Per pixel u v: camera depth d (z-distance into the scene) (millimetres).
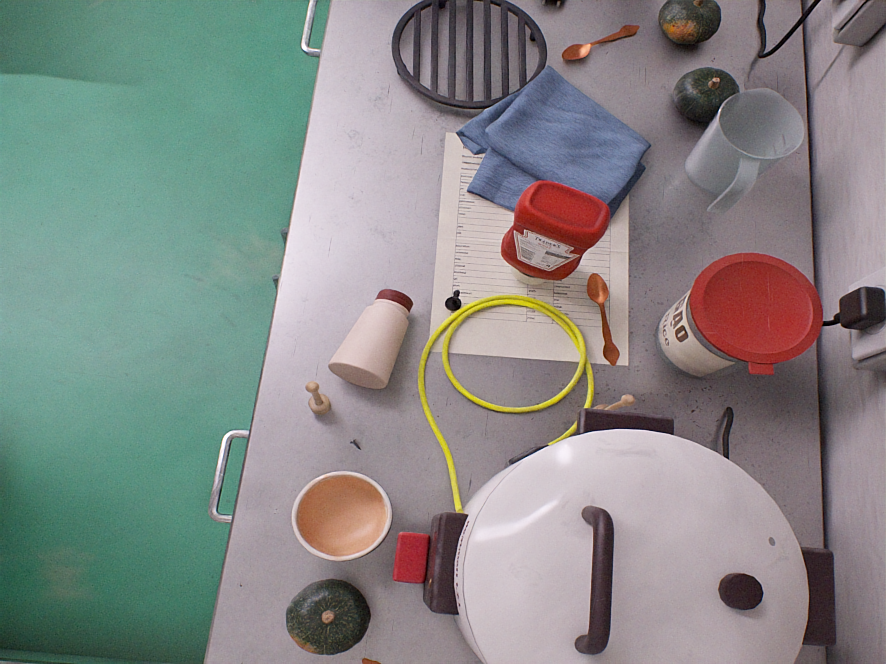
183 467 1610
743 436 831
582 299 864
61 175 1785
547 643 546
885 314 689
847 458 806
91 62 1880
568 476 588
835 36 865
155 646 1505
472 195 893
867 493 765
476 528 589
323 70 928
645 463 594
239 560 755
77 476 1589
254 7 1962
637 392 837
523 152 879
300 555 761
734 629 556
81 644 1496
